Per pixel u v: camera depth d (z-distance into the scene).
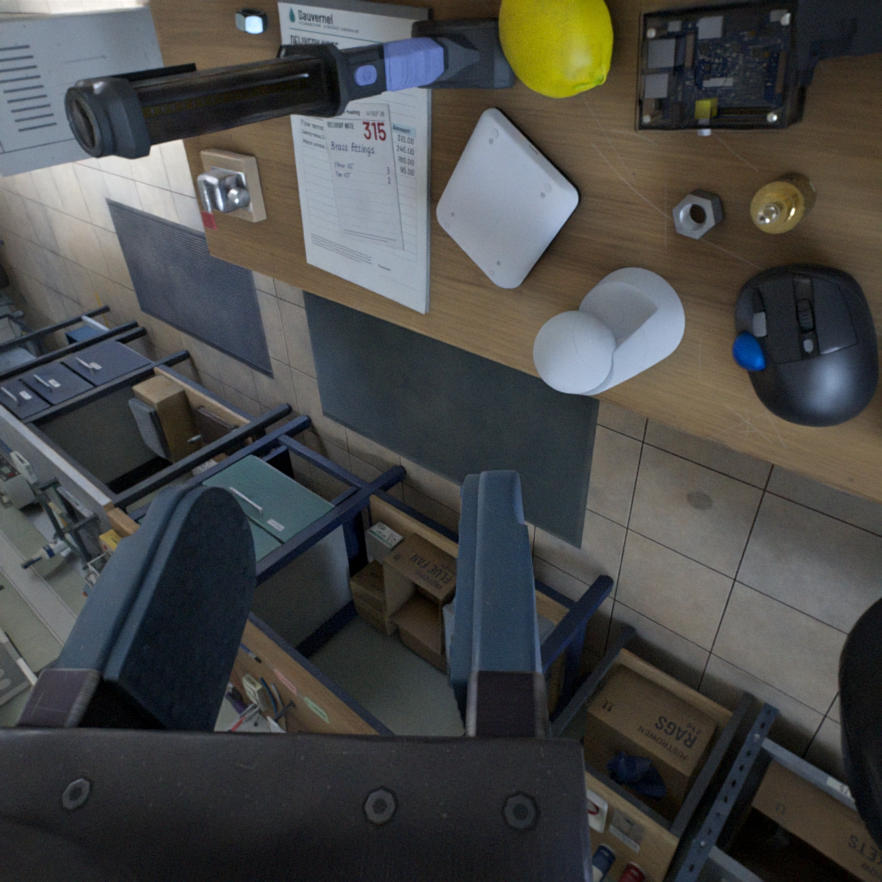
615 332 0.578
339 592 2.499
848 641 1.137
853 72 0.411
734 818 1.946
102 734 0.097
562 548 2.079
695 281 0.540
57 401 2.924
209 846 0.084
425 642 2.234
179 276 2.954
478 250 0.643
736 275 0.516
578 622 1.856
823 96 0.426
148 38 1.671
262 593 2.168
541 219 0.578
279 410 2.795
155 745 0.094
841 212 0.450
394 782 0.086
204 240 2.662
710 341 0.556
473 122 0.610
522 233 0.598
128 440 3.241
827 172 0.444
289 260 0.909
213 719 0.140
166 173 2.623
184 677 0.131
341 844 0.082
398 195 0.706
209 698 0.140
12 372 3.158
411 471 2.447
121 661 0.113
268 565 2.083
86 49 1.577
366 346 2.264
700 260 0.529
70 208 3.429
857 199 0.440
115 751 0.095
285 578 2.229
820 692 1.671
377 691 2.334
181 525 0.134
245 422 2.743
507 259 0.624
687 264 0.538
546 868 0.076
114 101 0.360
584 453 1.823
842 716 1.066
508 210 0.596
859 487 0.529
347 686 2.355
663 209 0.530
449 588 2.046
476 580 0.112
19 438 2.746
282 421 2.954
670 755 1.749
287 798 0.086
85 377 3.095
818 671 1.645
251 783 0.088
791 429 0.544
